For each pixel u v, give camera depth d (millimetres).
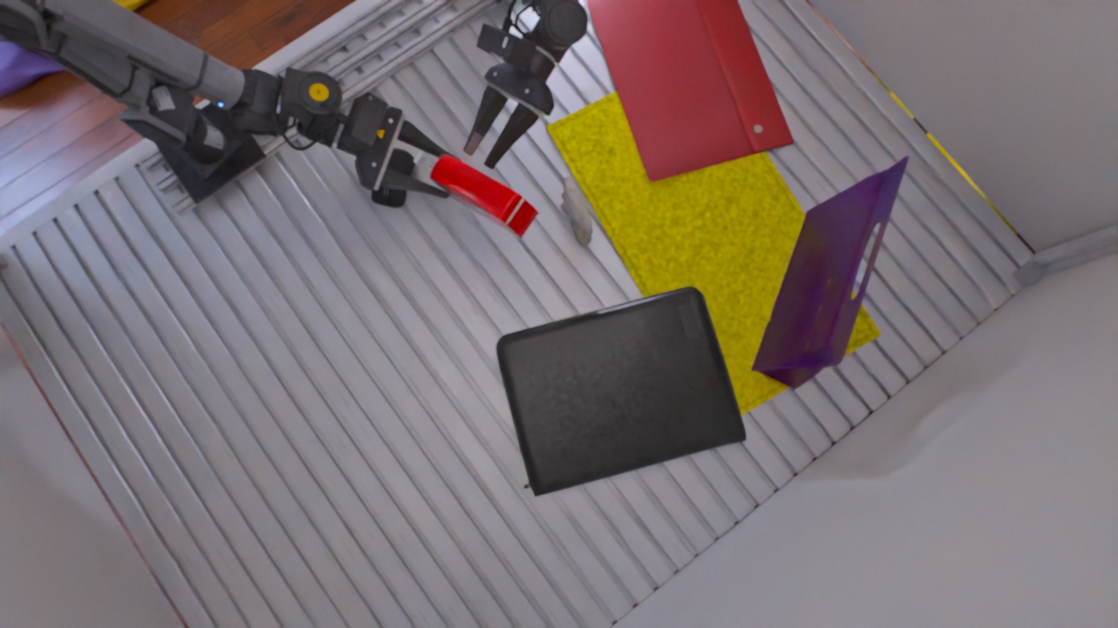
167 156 1066
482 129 961
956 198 1102
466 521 995
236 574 979
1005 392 762
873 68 1127
